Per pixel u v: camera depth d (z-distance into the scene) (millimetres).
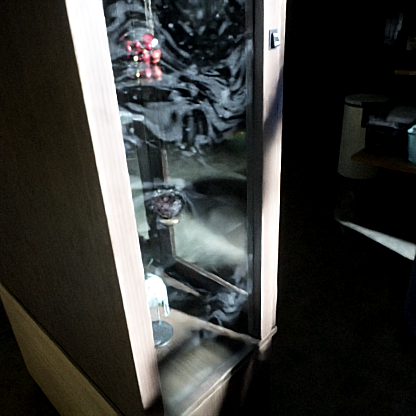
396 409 1259
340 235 2231
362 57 7090
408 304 1567
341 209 2515
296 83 6824
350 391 1326
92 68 407
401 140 1921
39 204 644
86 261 583
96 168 448
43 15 414
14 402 1356
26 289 937
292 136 4007
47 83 464
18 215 756
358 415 1247
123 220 493
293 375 1396
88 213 515
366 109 2589
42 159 563
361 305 1702
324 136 3949
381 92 5208
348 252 2073
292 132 4137
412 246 2092
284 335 1569
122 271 516
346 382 1359
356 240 2174
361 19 6874
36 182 616
